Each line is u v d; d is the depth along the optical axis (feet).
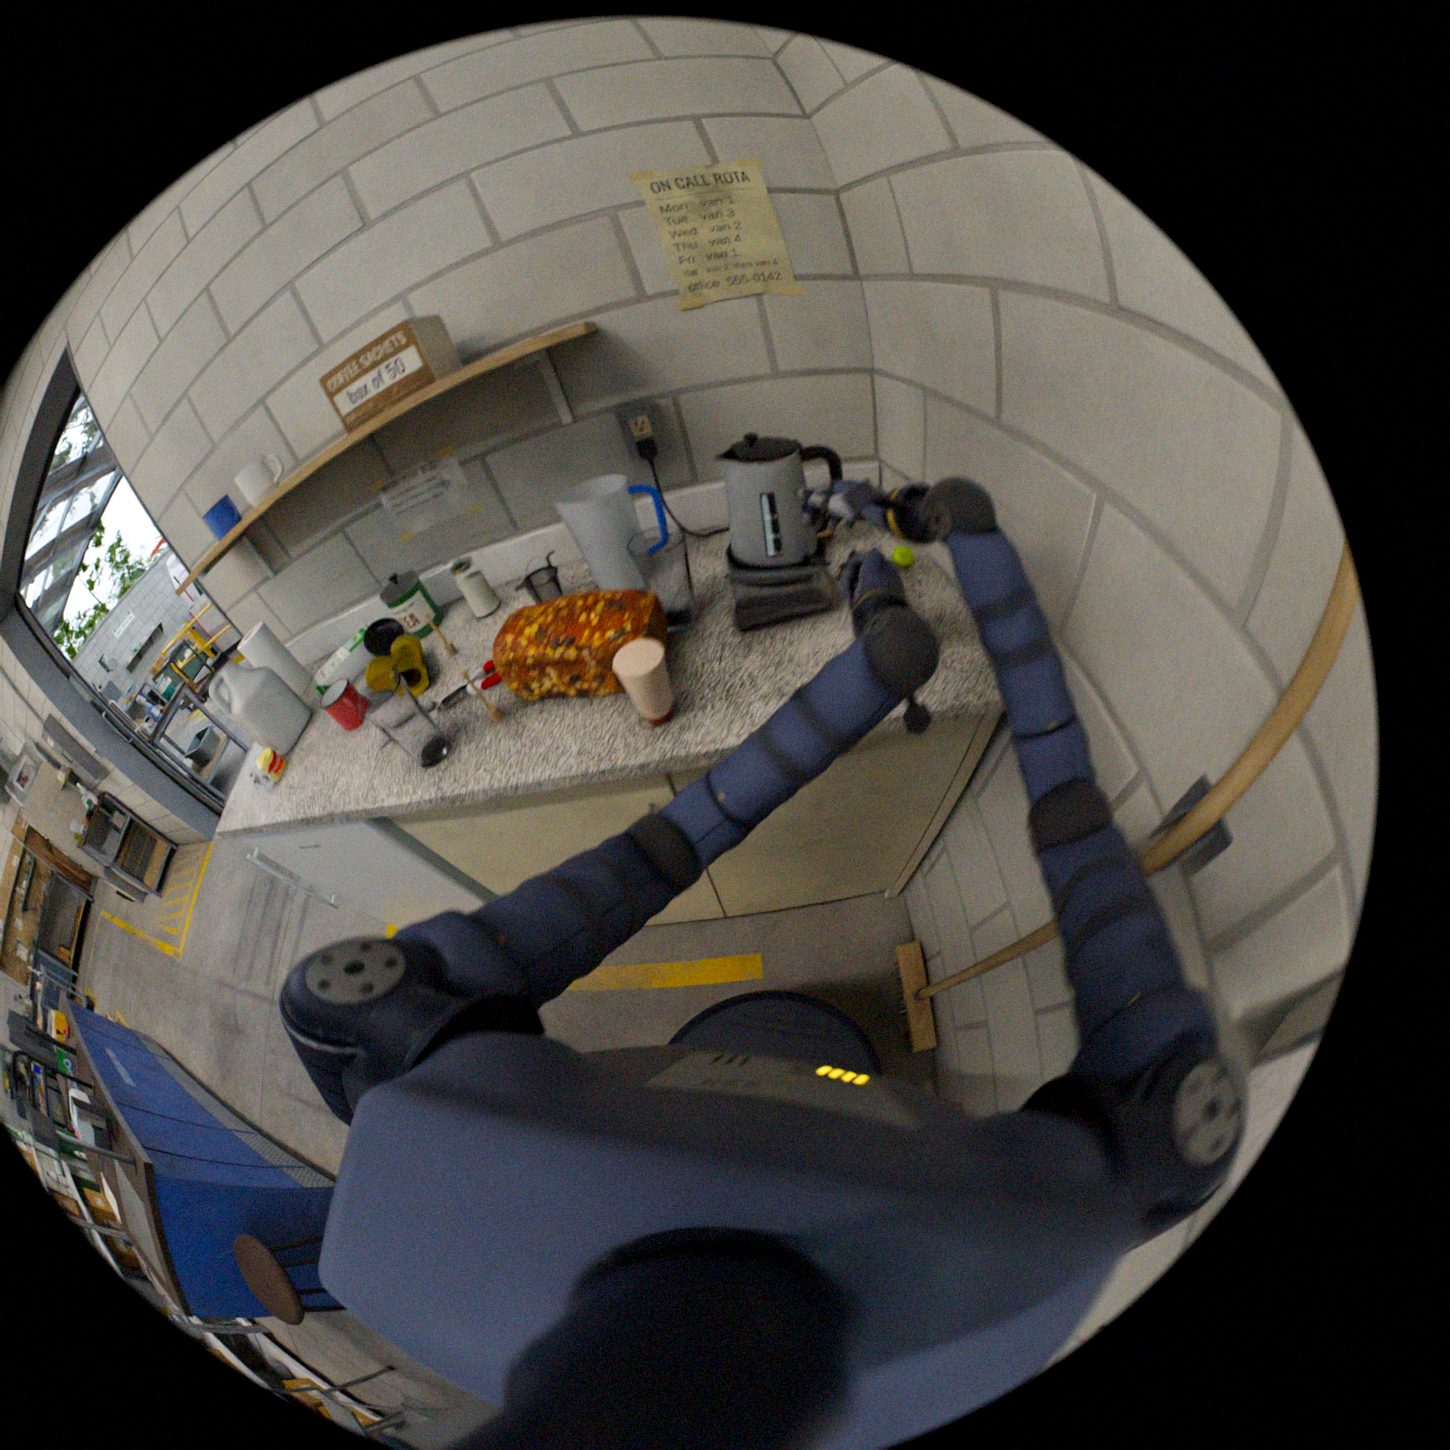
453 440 2.383
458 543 3.031
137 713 15.318
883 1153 0.303
